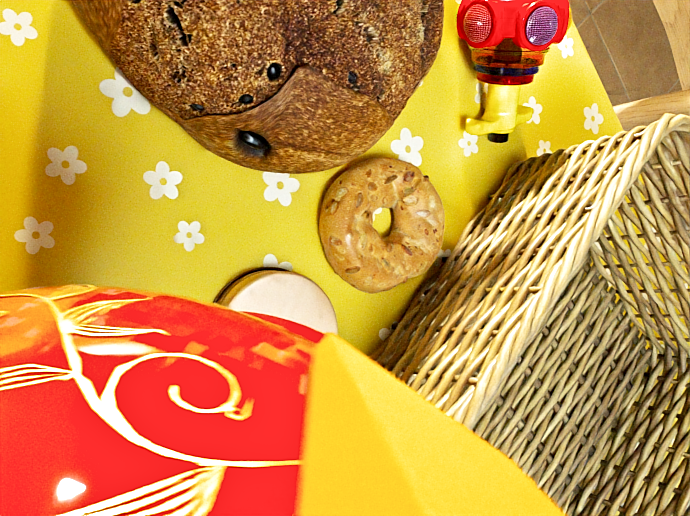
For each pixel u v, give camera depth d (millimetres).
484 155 479
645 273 513
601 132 546
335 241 389
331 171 413
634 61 1746
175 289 364
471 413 311
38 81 323
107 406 52
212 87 303
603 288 548
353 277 402
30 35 321
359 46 322
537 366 509
